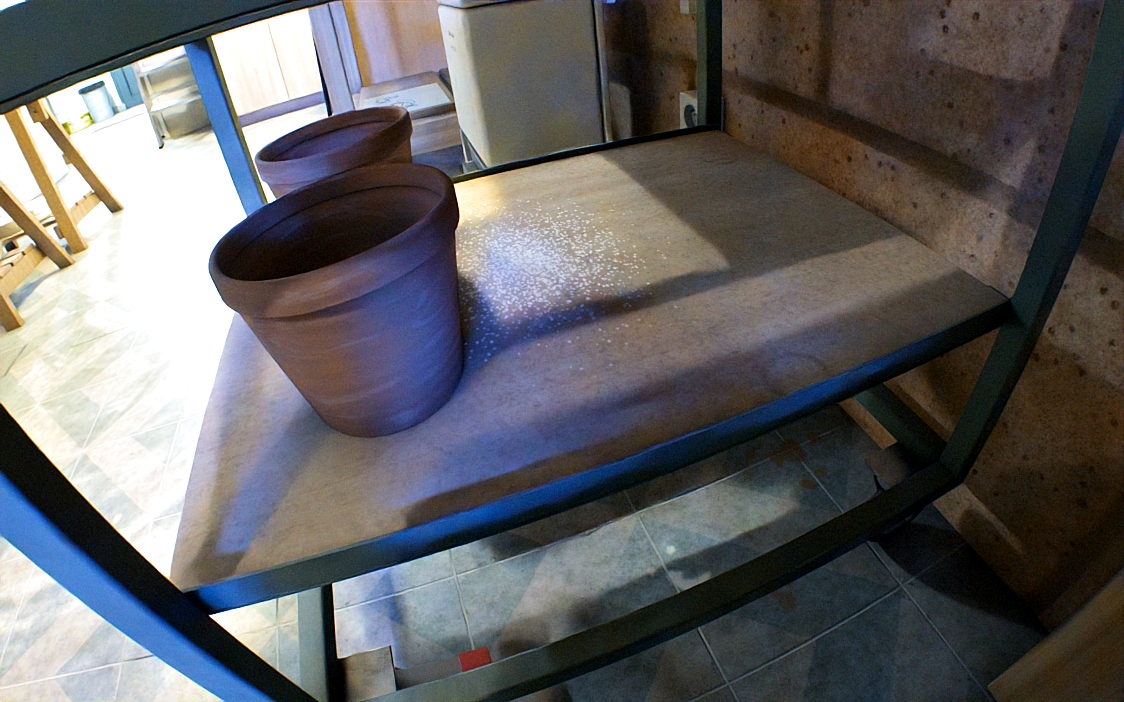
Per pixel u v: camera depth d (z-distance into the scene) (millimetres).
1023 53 332
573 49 824
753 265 415
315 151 476
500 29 770
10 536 144
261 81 2583
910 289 372
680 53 839
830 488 611
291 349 253
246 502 275
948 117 424
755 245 438
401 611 541
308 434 315
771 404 291
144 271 1329
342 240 341
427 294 270
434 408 316
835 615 489
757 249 433
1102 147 243
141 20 108
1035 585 437
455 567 582
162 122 2908
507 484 275
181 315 1096
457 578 571
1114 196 299
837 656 456
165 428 800
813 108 599
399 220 339
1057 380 384
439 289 279
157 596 199
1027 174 366
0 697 430
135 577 188
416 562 590
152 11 108
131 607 183
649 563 567
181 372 922
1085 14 275
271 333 247
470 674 349
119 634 509
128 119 4545
